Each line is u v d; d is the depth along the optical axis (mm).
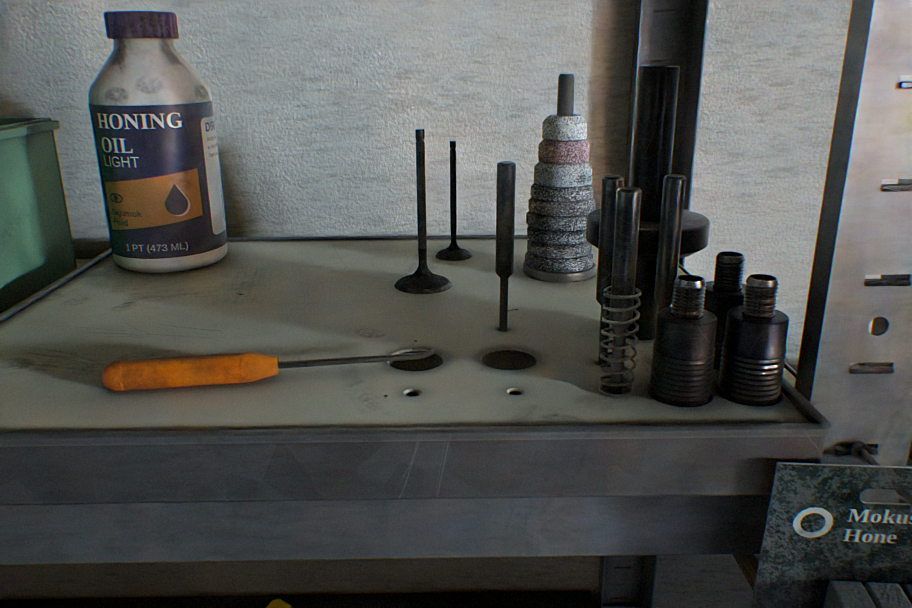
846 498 295
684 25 609
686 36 611
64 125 633
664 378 318
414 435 293
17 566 771
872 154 286
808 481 293
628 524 340
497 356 379
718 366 353
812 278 316
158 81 473
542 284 479
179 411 314
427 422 304
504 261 386
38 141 542
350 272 507
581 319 417
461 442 296
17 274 514
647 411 312
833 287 303
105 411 315
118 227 497
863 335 310
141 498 301
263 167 647
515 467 299
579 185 471
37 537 338
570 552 344
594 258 537
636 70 606
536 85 628
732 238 673
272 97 628
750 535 343
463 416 309
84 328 408
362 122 636
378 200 657
